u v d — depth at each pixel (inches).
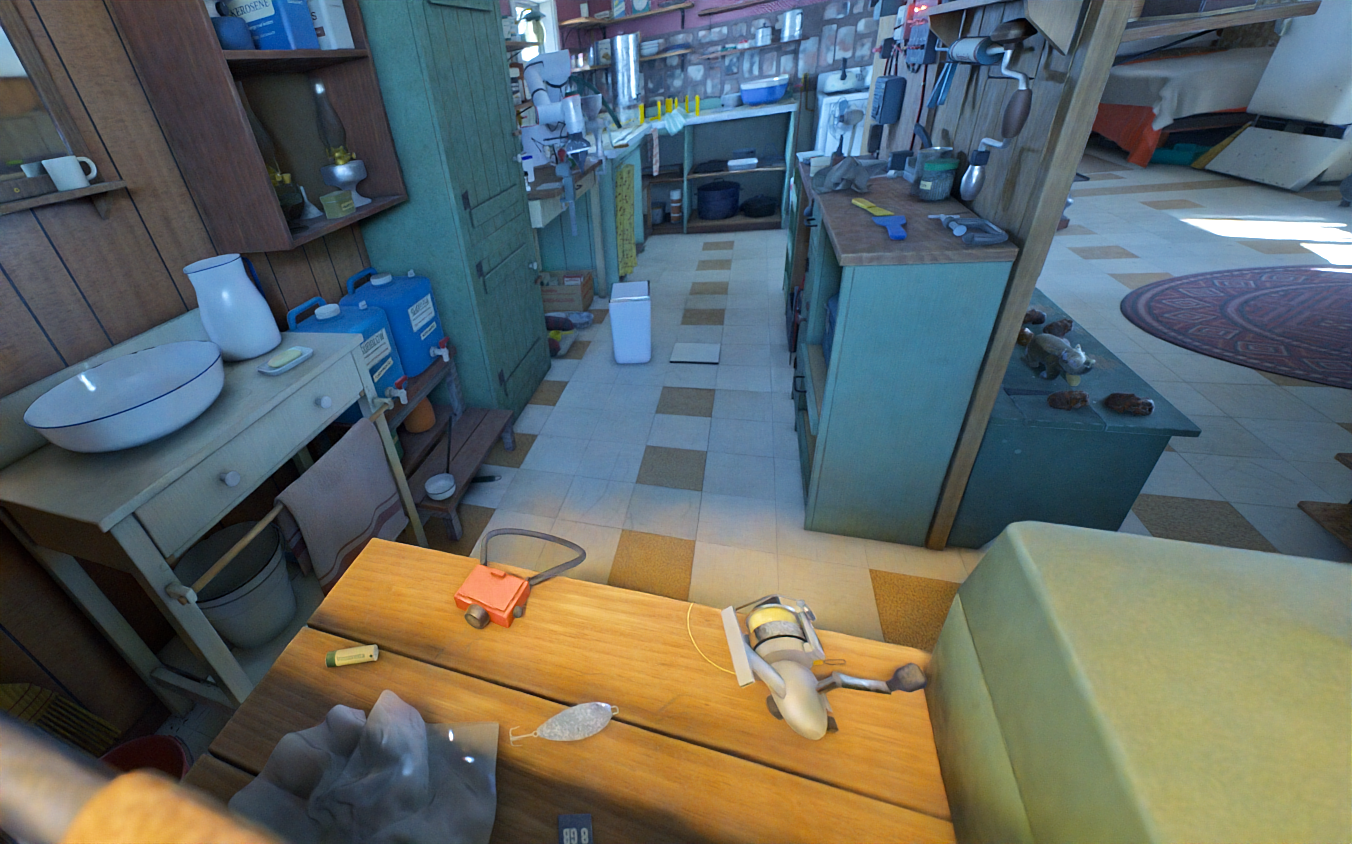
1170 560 11.16
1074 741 9.37
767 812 14.47
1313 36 127.26
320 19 56.33
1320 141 125.75
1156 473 61.65
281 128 62.56
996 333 44.67
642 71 175.30
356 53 59.69
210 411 43.31
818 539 60.89
